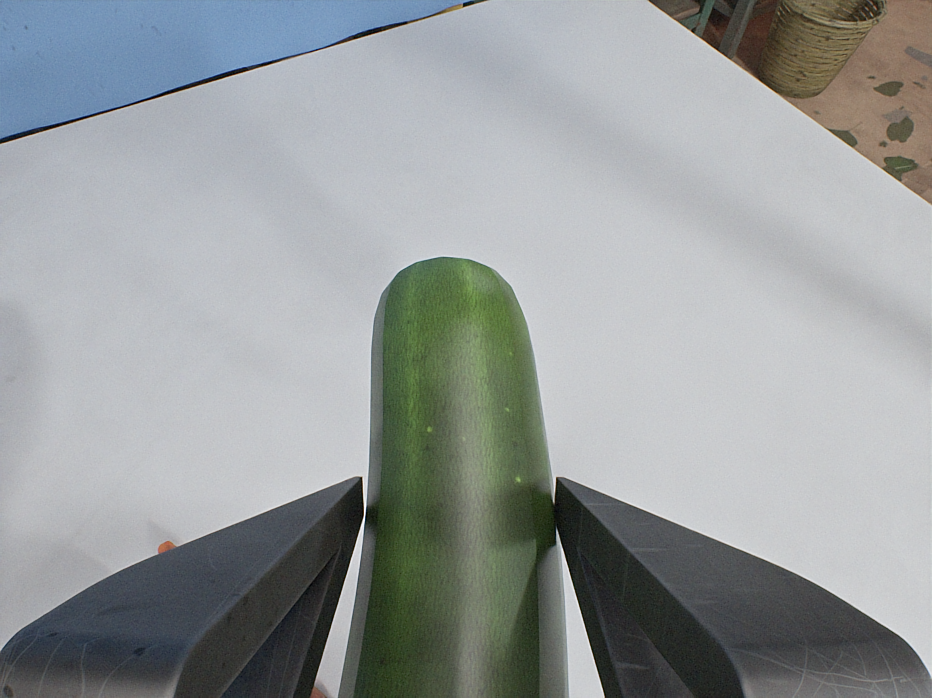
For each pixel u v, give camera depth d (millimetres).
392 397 143
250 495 437
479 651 116
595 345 518
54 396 470
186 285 532
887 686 65
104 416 463
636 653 108
